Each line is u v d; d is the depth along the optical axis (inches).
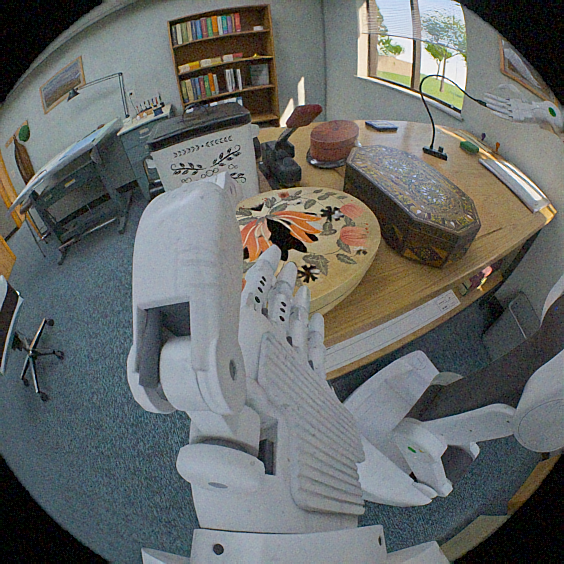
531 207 18.44
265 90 81.21
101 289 60.73
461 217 12.58
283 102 88.69
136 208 83.78
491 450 27.13
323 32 61.51
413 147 26.22
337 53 64.86
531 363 6.49
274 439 2.06
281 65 73.42
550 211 19.78
